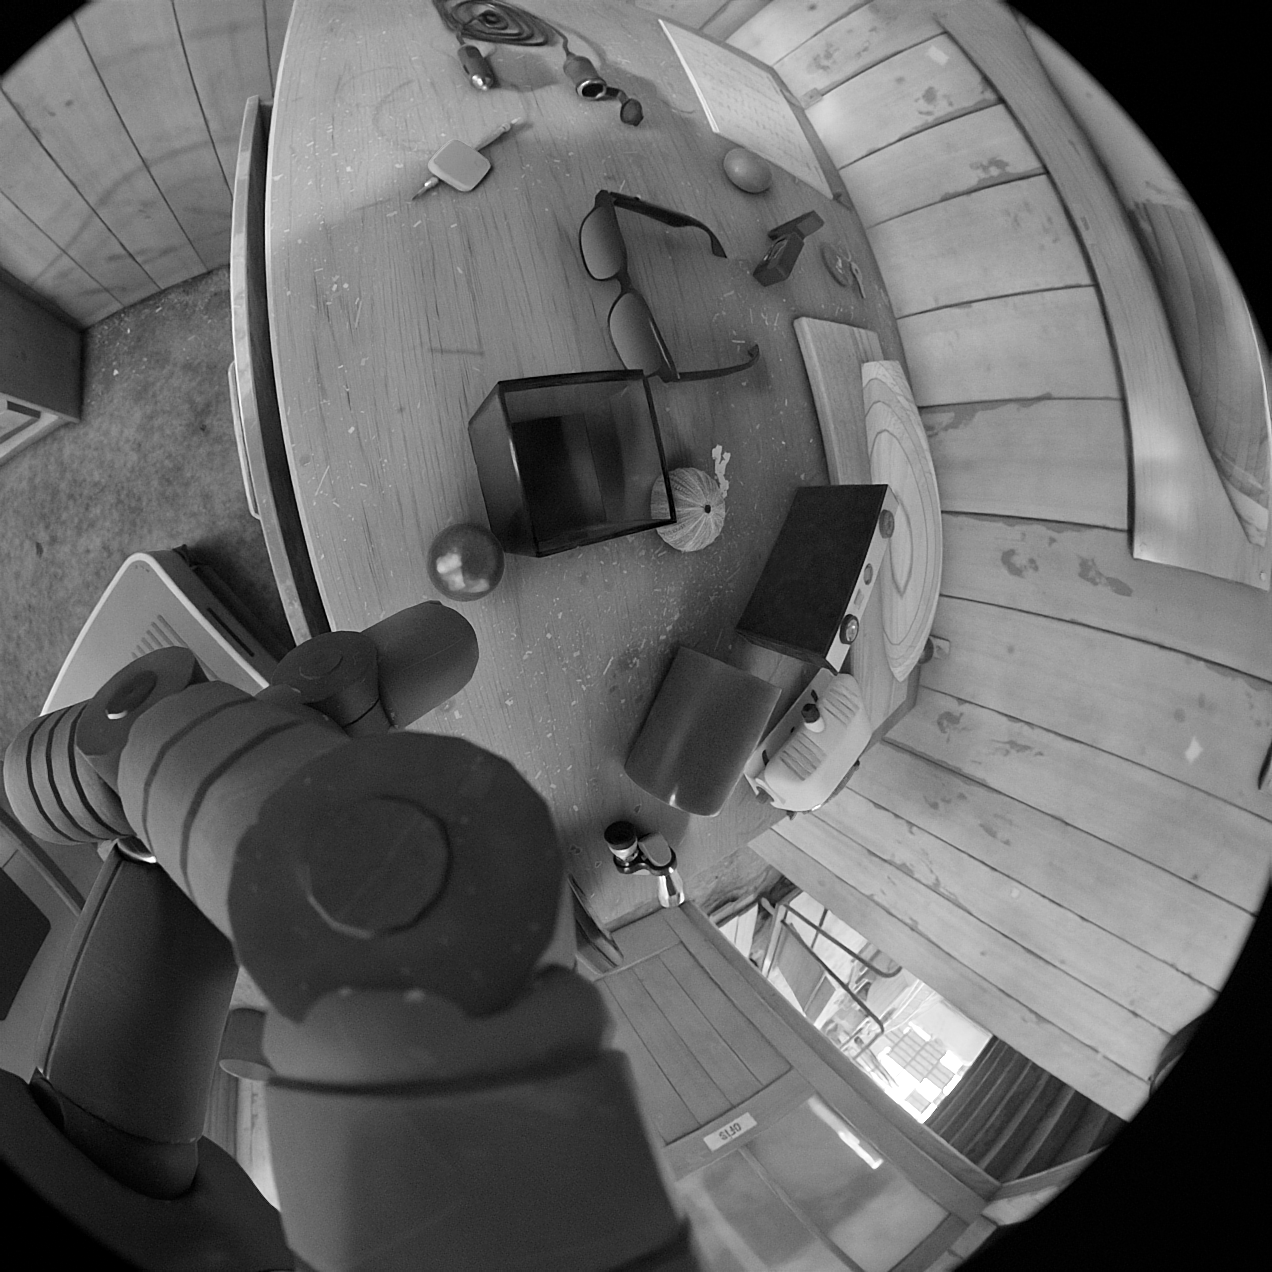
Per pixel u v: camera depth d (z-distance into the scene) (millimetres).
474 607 259
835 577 267
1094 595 226
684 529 272
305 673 101
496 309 225
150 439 738
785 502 333
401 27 115
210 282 689
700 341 277
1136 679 169
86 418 635
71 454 636
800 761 330
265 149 277
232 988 53
